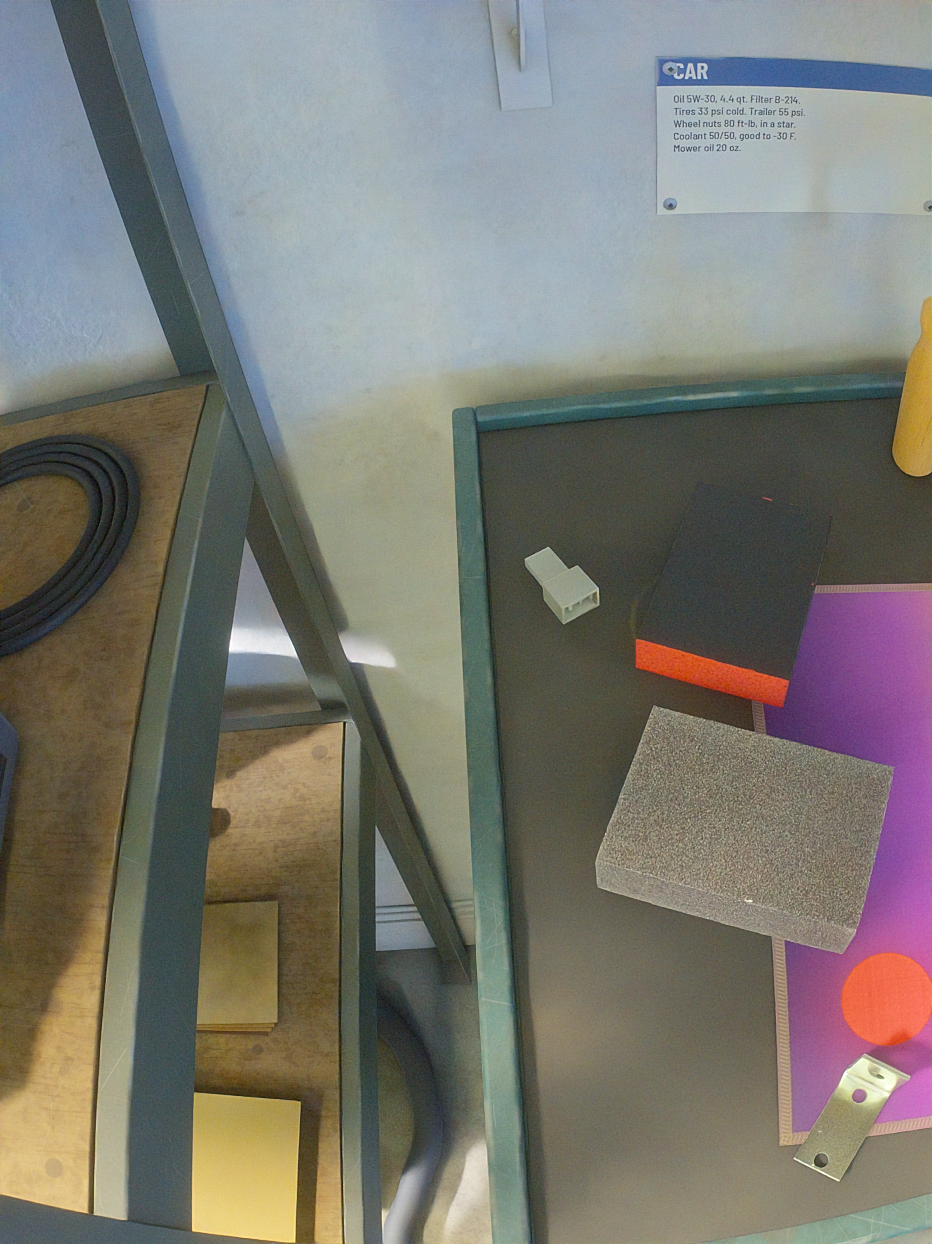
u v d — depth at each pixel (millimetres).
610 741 406
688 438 514
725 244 500
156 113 380
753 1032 323
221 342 475
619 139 448
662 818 351
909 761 380
